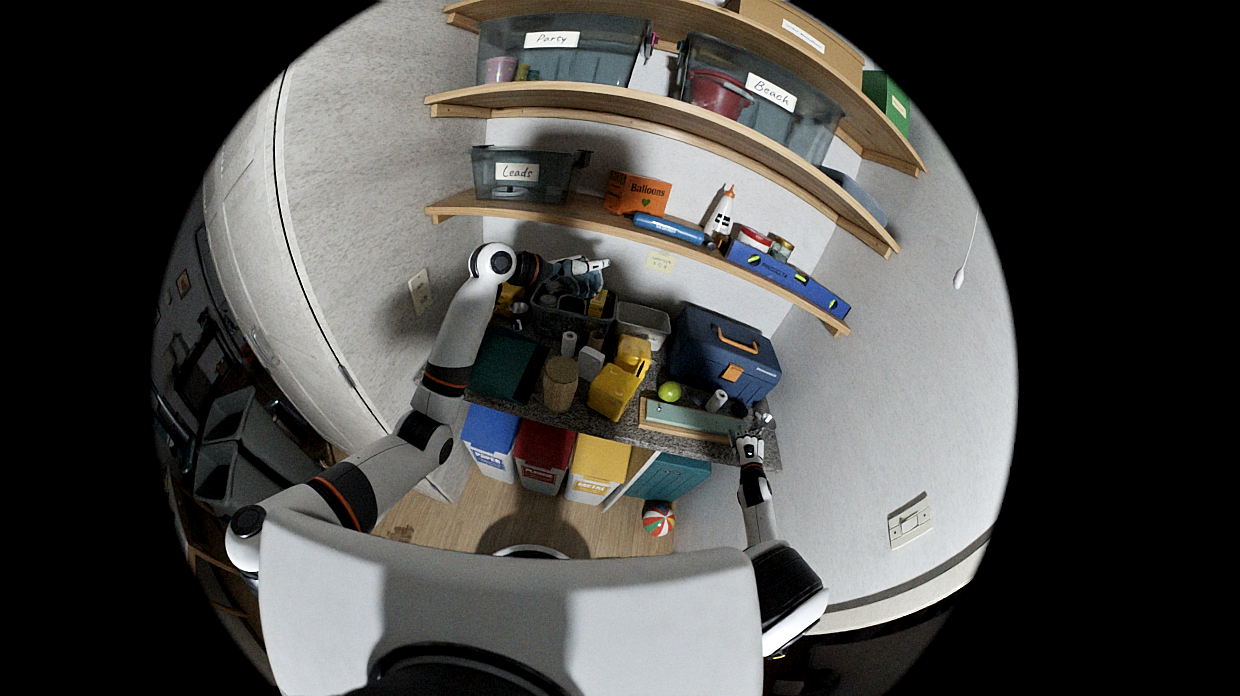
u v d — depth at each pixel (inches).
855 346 19.32
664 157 23.19
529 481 51.18
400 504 47.34
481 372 30.63
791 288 20.80
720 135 15.21
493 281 14.61
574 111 19.94
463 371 15.47
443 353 14.56
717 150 20.21
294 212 7.25
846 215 16.55
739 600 3.37
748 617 3.11
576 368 25.86
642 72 14.98
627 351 31.06
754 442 24.04
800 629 3.60
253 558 2.01
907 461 10.07
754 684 2.01
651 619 3.16
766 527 16.14
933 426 7.74
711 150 20.45
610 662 2.61
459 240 29.38
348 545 2.95
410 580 2.92
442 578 3.12
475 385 28.04
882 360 15.13
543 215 20.39
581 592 3.39
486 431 43.00
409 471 11.93
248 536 2.29
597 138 22.86
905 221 8.83
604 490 46.41
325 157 7.07
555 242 34.59
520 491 55.54
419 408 15.03
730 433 27.05
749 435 25.16
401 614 2.48
